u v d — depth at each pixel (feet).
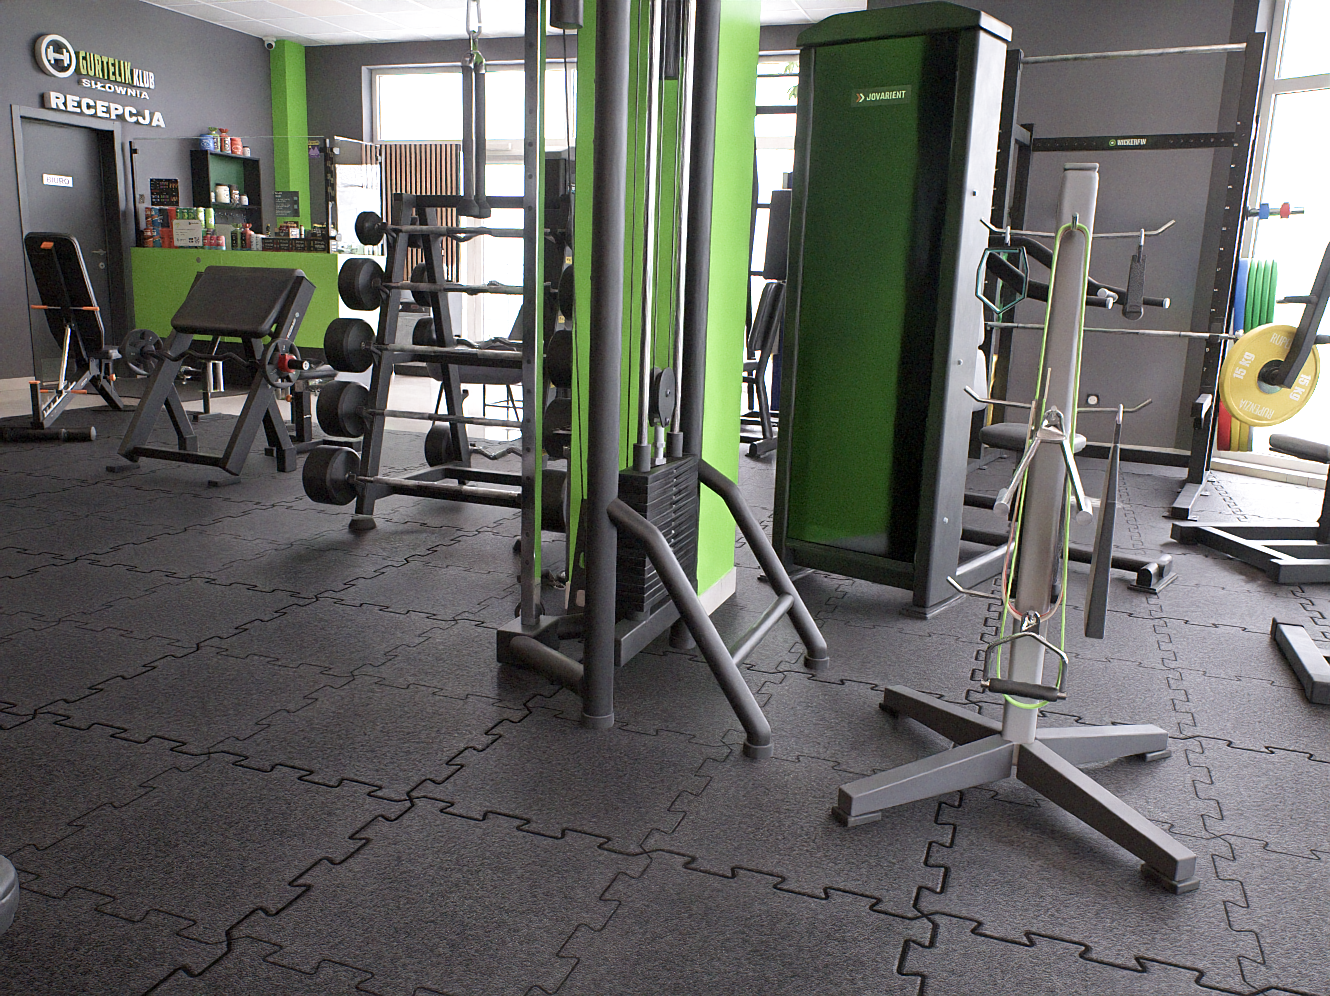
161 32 30.032
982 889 6.162
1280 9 19.886
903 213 10.734
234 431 16.593
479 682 8.973
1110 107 21.092
